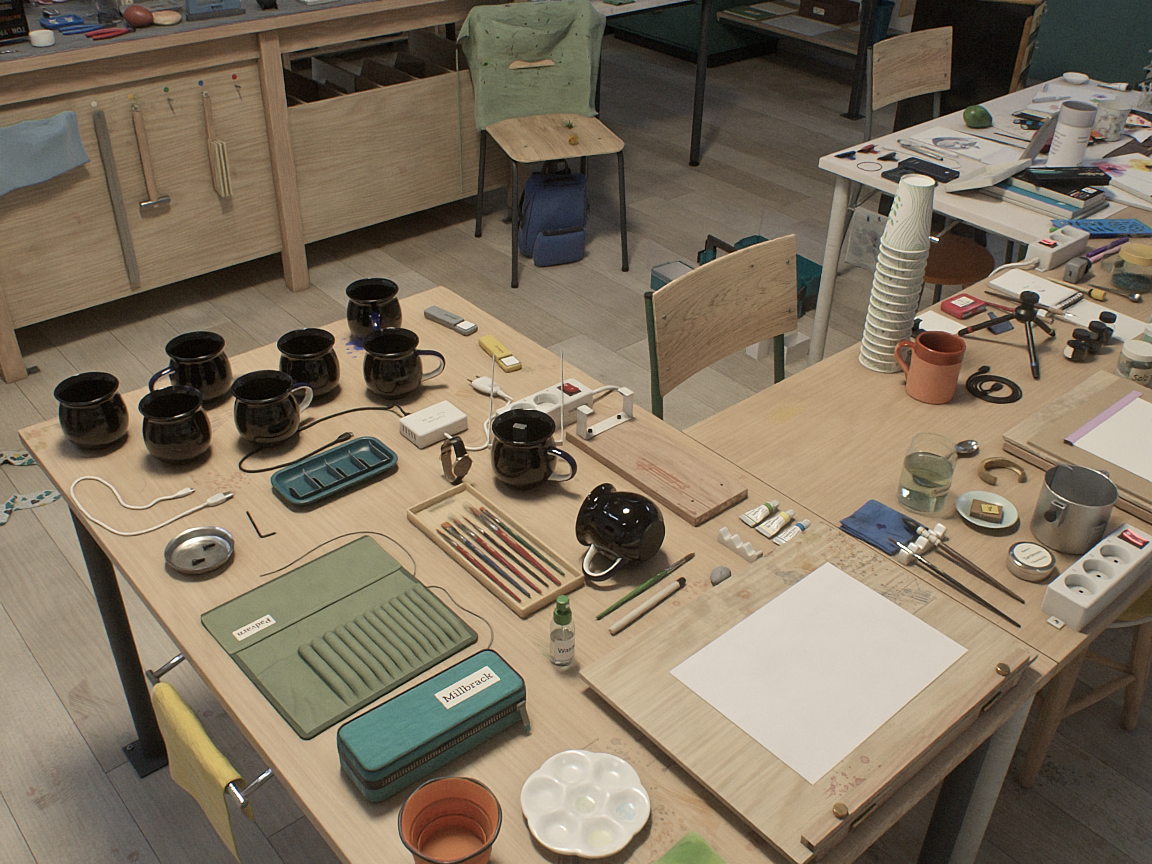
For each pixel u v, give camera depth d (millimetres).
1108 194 2593
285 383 1661
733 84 5784
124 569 1440
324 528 1519
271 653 1320
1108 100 2948
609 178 4631
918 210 1743
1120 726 2214
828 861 1102
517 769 1188
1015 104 3187
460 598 1409
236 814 1996
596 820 1119
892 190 2647
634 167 4744
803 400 1821
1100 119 2922
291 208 3553
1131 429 1710
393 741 1150
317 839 1957
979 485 1636
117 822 1975
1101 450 1659
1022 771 2076
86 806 2001
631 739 1226
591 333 3515
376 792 1134
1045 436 1689
